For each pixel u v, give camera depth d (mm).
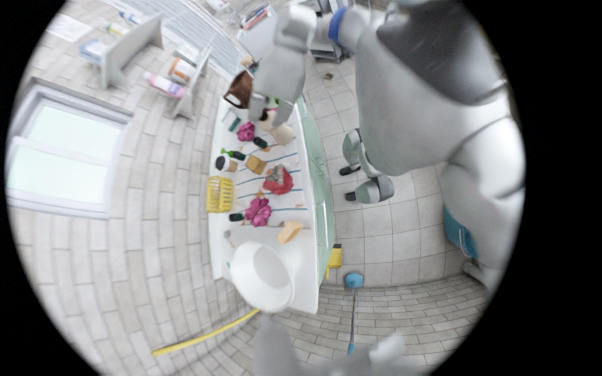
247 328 459
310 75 1402
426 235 462
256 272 392
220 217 579
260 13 1016
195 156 573
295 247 339
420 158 80
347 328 342
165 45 427
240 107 531
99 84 193
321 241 456
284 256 321
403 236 588
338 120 1109
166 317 236
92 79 163
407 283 436
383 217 730
